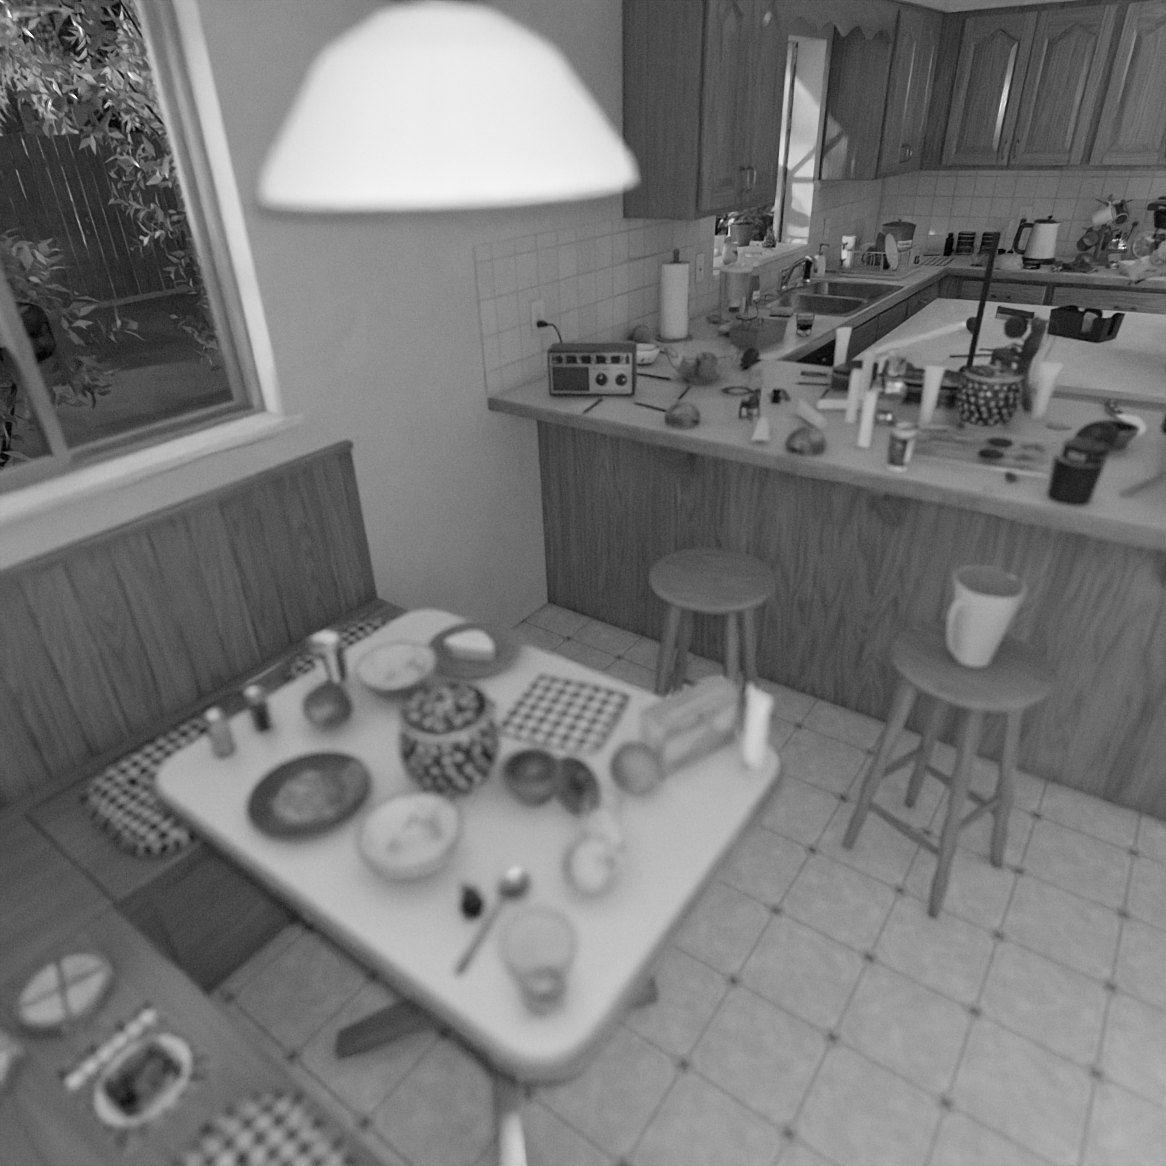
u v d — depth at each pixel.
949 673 1.762
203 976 1.777
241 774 1.387
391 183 0.703
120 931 1.467
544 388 2.742
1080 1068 1.638
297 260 1.980
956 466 2.029
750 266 3.197
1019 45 4.192
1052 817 2.215
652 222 3.158
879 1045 1.692
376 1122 1.593
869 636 2.482
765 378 2.758
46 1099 1.215
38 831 1.687
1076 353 3.290
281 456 2.093
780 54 2.989
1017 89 4.271
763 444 2.209
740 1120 1.575
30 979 1.368
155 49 1.713
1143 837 2.145
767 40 2.886
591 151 0.768
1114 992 1.775
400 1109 1.613
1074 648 2.135
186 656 2.005
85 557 1.743
